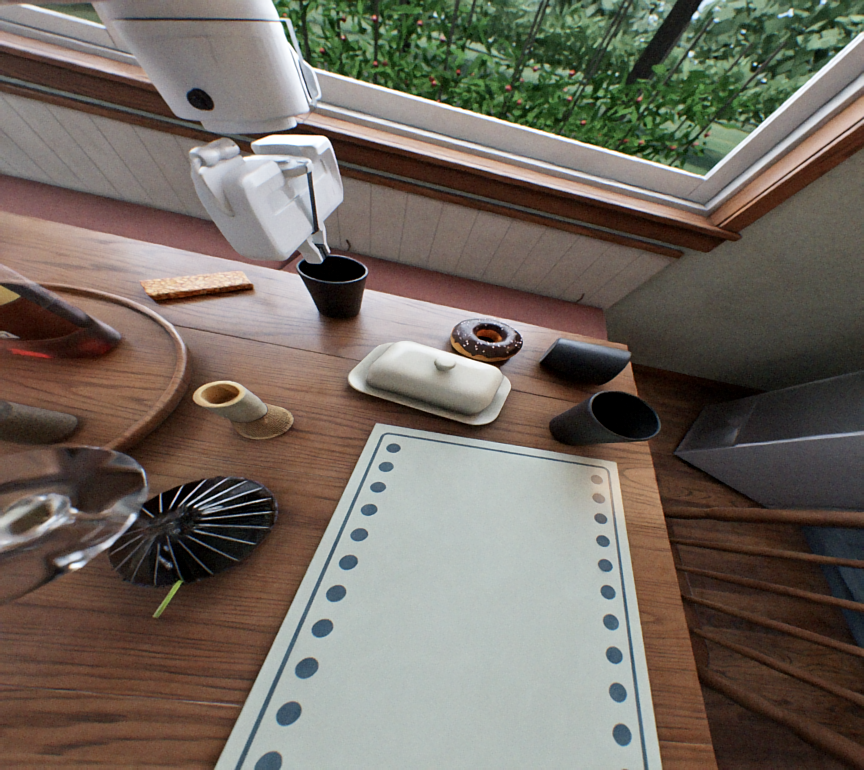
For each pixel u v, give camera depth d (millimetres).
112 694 182
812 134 622
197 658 197
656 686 234
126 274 394
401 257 1015
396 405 348
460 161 702
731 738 739
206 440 284
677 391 1521
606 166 765
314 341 384
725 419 1240
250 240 225
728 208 755
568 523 296
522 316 971
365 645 214
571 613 249
